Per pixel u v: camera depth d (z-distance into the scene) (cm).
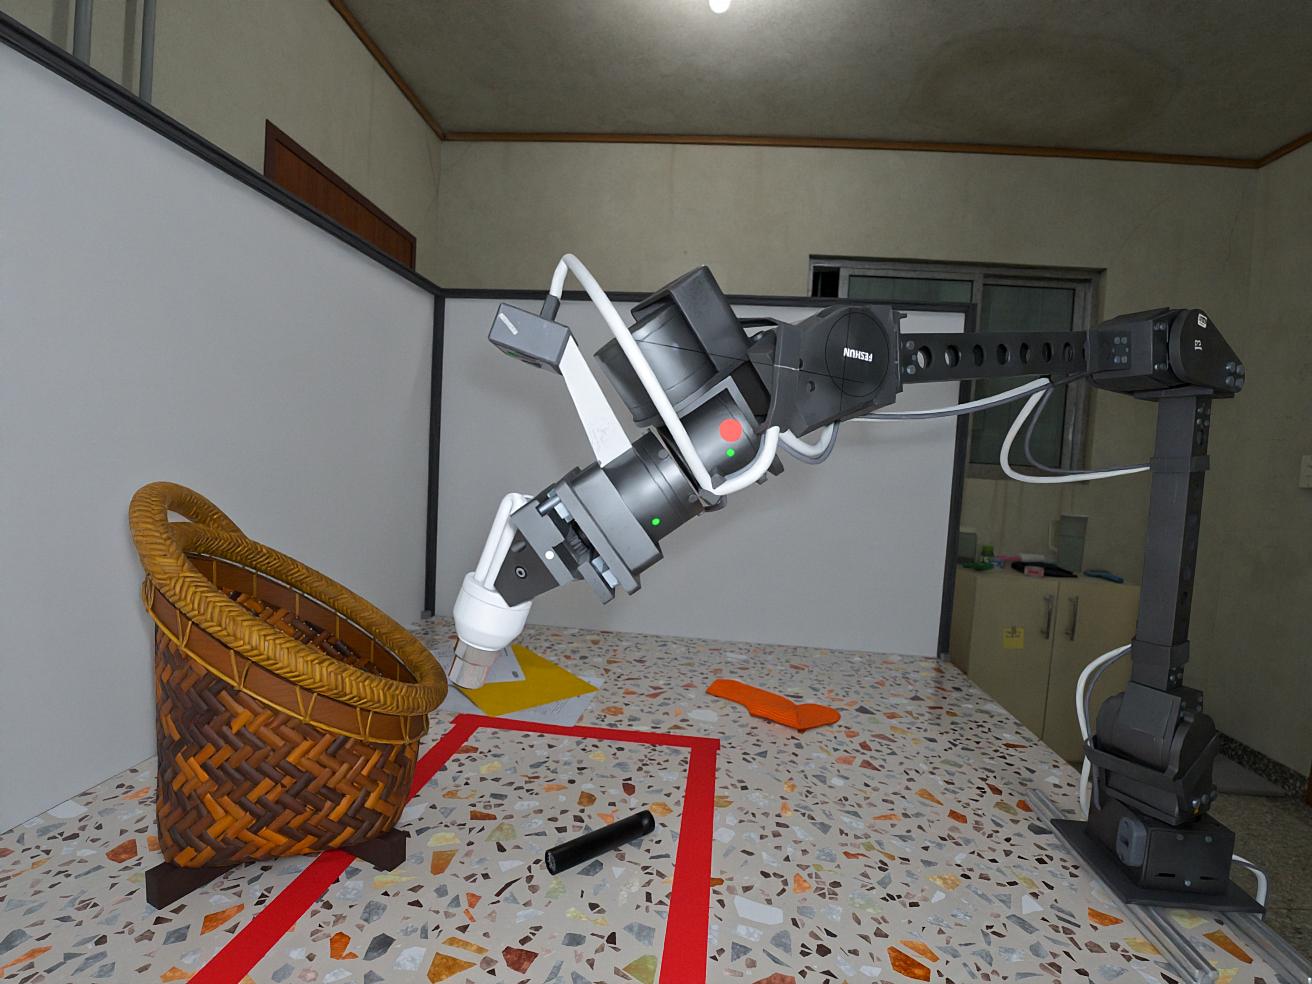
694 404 32.0
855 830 70.3
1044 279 261.8
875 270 263.0
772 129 249.7
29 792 61.7
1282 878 167.4
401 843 59.9
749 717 101.2
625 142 260.4
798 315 139.3
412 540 143.0
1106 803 63.7
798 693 113.3
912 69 205.6
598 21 191.5
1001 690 222.6
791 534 142.3
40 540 62.0
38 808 62.6
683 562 145.4
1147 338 48.9
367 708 55.9
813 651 140.1
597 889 58.3
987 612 221.3
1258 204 243.5
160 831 53.2
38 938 46.9
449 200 268.1
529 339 32.7
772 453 31.0
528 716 96.8
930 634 140.2
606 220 264.0
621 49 204.7
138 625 74.0
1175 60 189.2
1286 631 223.1
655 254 263.4
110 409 68.8
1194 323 49.5
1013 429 56.8
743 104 233.2
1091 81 203.8
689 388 31.1
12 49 55.5
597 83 224.6
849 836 69.0
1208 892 56.6
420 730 65.8
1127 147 242.7
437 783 75.5
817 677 122.6
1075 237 250.9
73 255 63.3
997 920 56.2
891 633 141.1
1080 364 47.1
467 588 33.7
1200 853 56.5
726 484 31.4
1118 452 254.9
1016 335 43.5
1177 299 249.5
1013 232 252.6
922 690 117.9
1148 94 207.8
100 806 65.3
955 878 62.2
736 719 100.2
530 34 199.0
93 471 67.3
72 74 59.8
